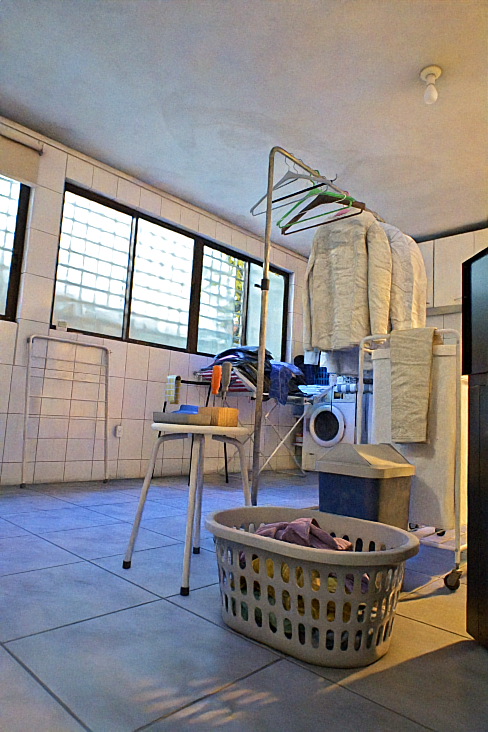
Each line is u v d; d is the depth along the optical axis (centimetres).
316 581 102.9
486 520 107.3
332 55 235.4
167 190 387.9
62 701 79.3
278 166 341.9
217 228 434.1
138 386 366.6
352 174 347.1
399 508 141.9
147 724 74.8
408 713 81.3
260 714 79.0
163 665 92.9
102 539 182.7
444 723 79.0
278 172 350.2
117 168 356.9
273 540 99.3
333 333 220.9
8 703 77.8
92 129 308.8
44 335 315.4
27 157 309.7
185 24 221.4
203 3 209.4
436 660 100.8
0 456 292.5
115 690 83.5
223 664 94.6
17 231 312.8
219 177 362.3
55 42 236.3
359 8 207.5
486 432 109.6
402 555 96.0
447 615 125.8
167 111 286.4
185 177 365.1
